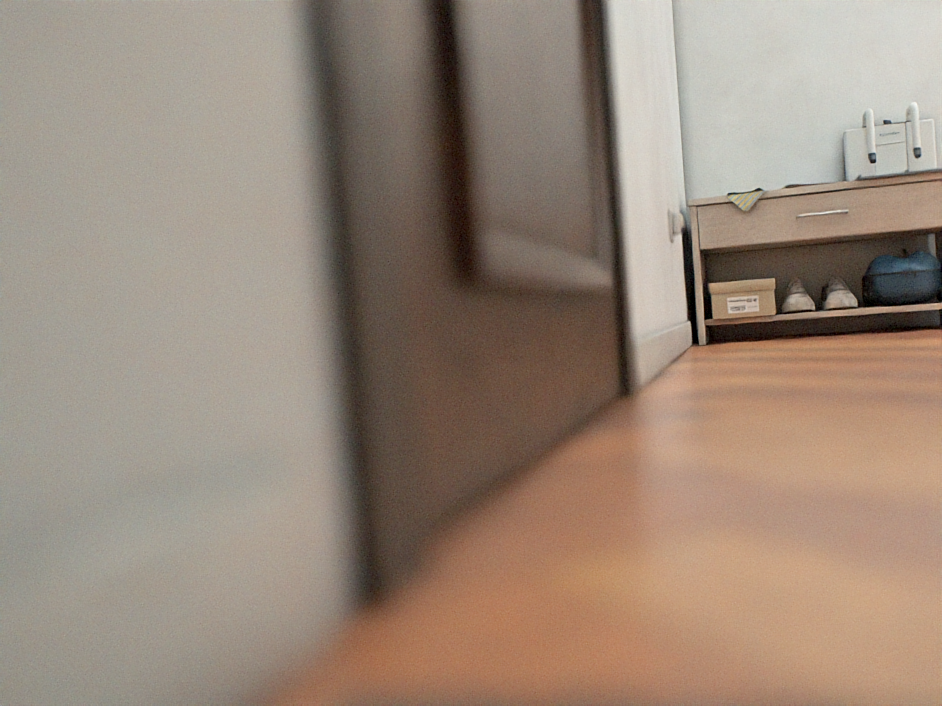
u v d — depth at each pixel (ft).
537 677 1.098
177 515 0.943
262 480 1.119
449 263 1.989
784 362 6.056
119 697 0.836
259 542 1.086
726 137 10.434
